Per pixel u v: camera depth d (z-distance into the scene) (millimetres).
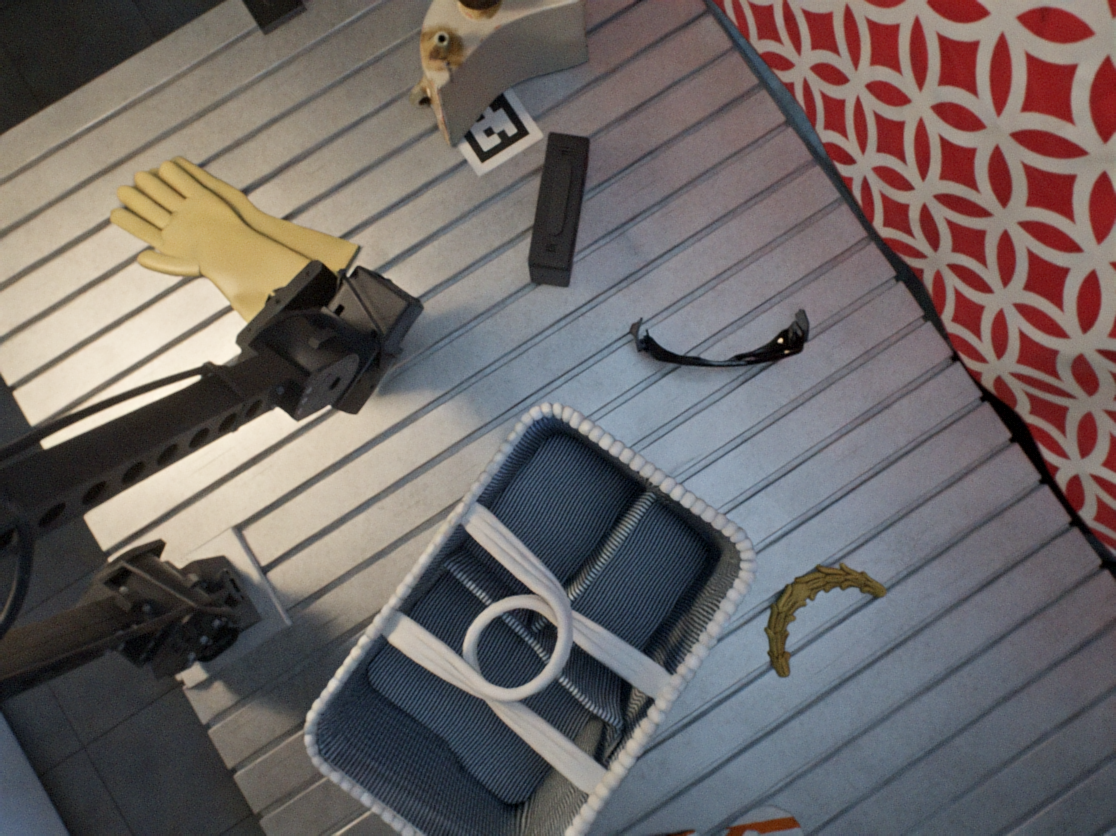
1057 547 837
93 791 1544
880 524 853
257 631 823
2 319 873
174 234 866
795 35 815
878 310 865
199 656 778
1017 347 758
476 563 796
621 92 894
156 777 1546
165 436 481
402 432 856
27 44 1709
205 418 509
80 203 886
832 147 868
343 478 851
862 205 871
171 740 1553
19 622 1579
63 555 1593
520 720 659
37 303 874
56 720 1559
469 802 751
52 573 1589
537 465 842
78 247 880
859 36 730
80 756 1551
